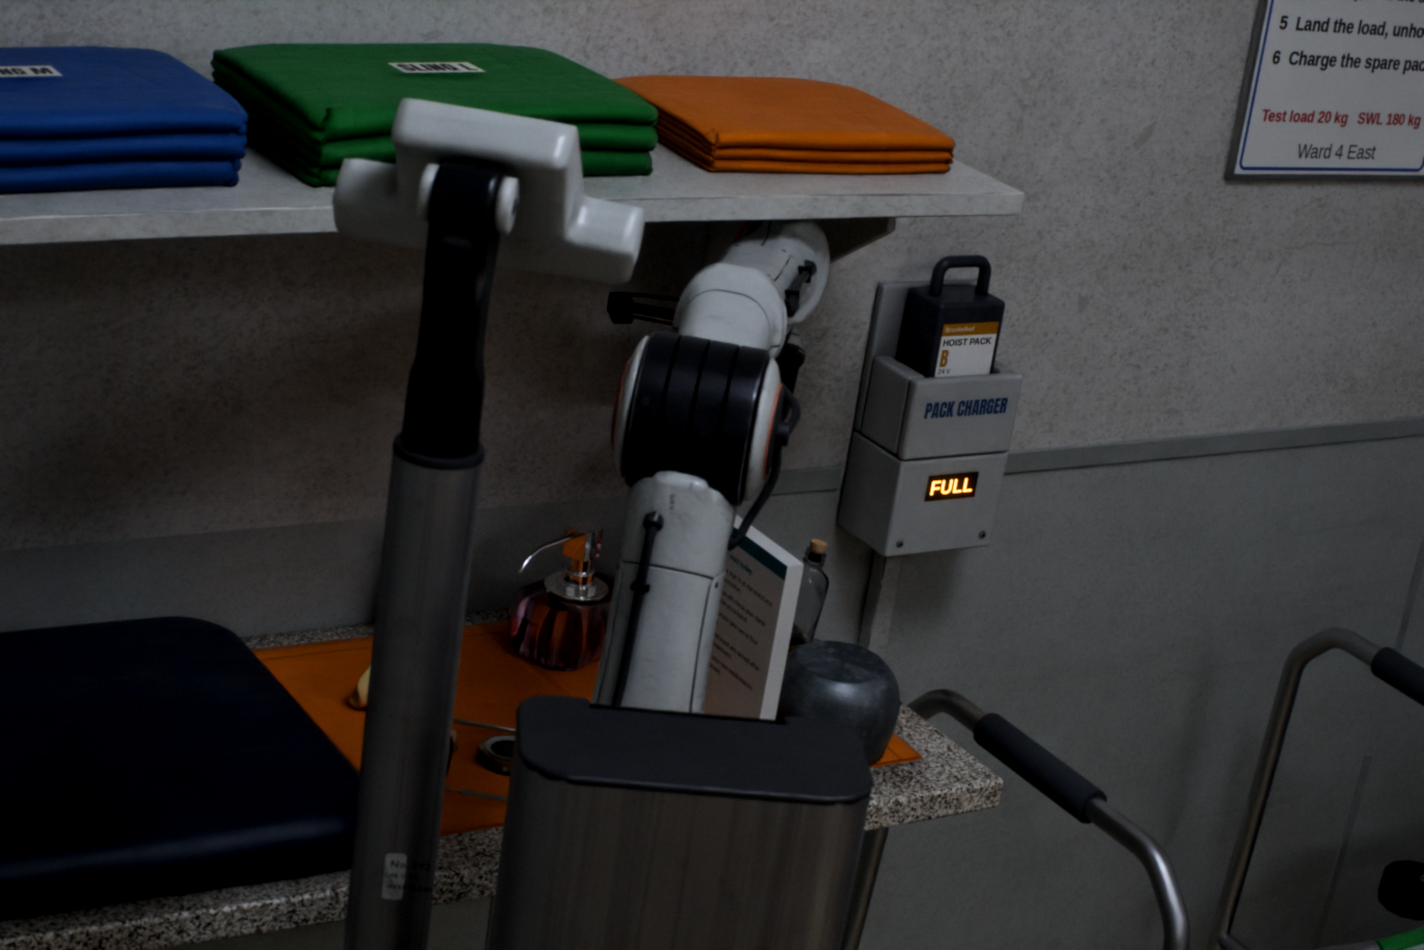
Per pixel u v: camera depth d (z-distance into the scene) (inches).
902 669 105.82
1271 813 122.63
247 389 85.26
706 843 56.20
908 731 89.28
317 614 90.07
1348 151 107.70
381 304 86.72
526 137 56.56
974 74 96.08
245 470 86.39
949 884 112.37
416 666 59.60
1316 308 110.75
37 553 83.41
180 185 70.85
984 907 114.18
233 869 72.77
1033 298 101.86
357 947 62.55
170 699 79.27
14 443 81.49
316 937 95.41
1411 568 121.20
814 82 88.24
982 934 114.83
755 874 56.60
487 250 56.40
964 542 100.09
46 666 80.05
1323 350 112.00
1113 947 120.17
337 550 89.51
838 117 84.23
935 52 94.75
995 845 112.96
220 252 82.83
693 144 80.74
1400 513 119.17
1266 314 109.22
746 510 98.34
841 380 98.34
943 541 99.49
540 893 56.40
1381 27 106.00
